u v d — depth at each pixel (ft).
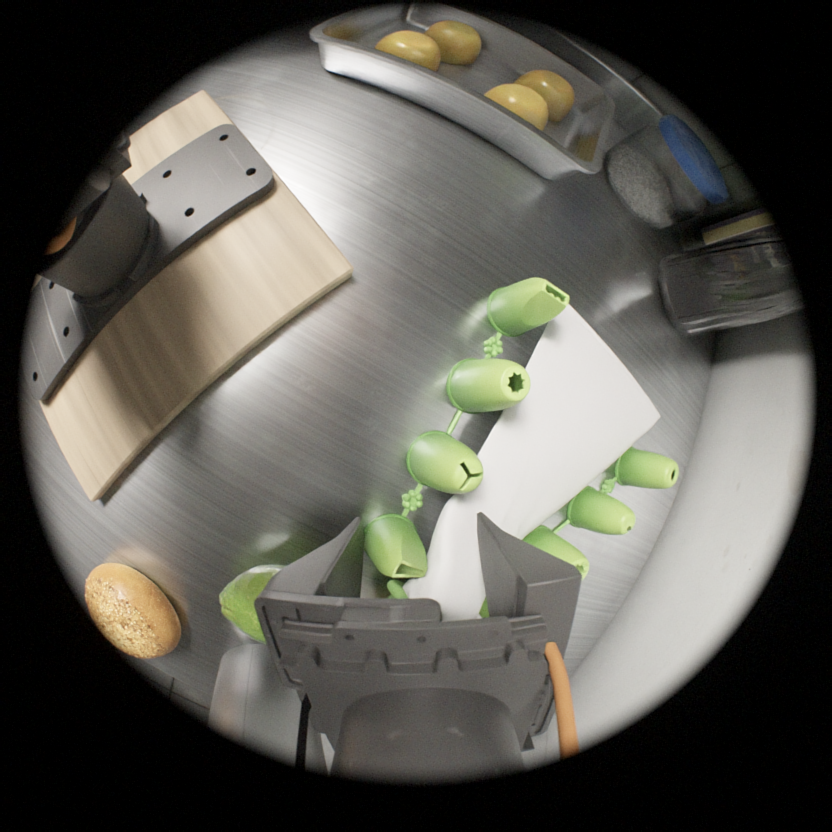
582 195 0.782
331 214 0.609
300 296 0.557
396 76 0.559
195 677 0.496
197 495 0.539
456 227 0.677
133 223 0.365
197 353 0.509
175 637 0.450
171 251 0.461
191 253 0.500
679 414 0.875
